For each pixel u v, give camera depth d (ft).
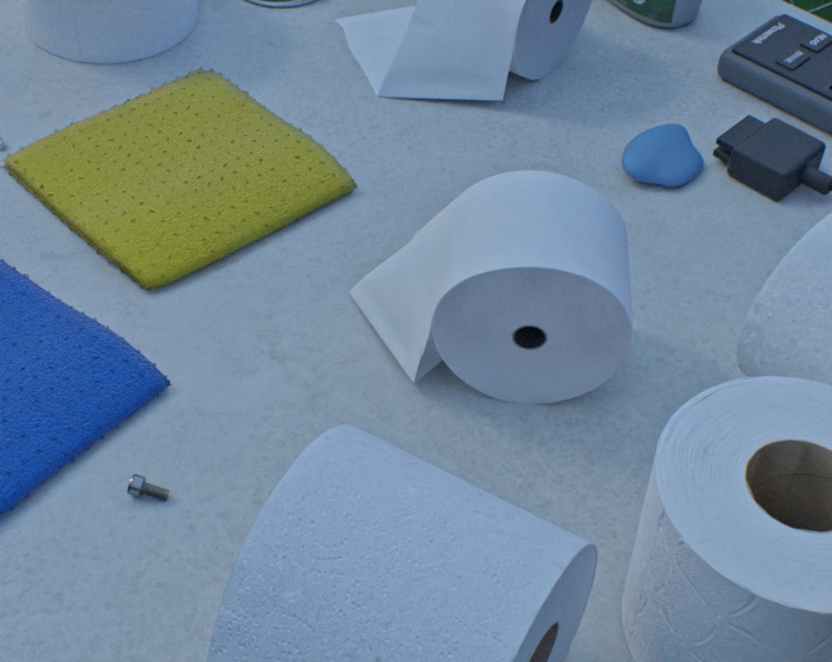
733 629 1.627
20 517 1.993
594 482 2.089
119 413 2.116
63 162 2.541
